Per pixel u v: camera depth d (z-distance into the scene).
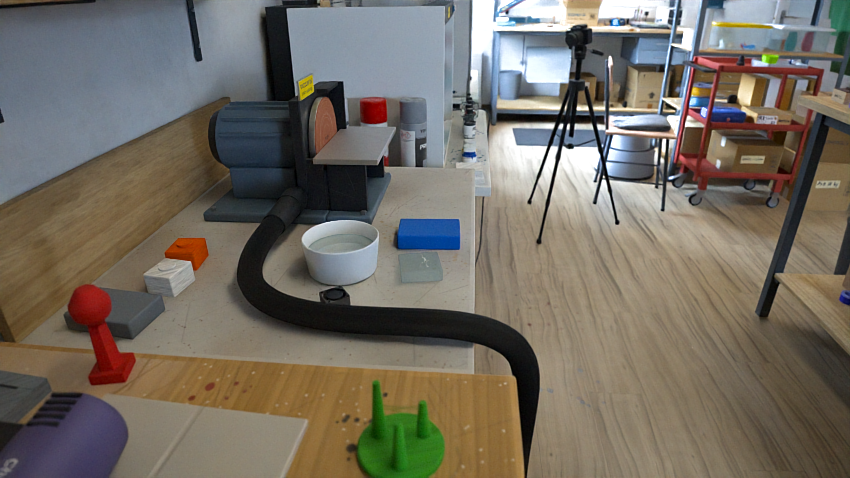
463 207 0.979
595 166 3.758
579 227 2.905
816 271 2.432
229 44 1.189
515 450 0.420
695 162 3.313
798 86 3.297
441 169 1.178
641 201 3.243
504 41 5.297
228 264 0.788
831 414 1.605
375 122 1.210
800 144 2.925
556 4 5.094
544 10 5.081
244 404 0.469
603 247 2.684
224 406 0.466
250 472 0.392
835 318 1.712
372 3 1.672
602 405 1.678
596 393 1.728
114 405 0.454
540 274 2.443
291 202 0.849
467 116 1.682
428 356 0.591
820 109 1.668
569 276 2.424
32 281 0.630
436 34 1.185
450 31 1.689
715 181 3.566
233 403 0.470
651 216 3.034
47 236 0.652
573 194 3.356
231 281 0.743
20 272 0.611
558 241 2.751
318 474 0.400
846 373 1.777
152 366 0.515
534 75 4.870
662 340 1.979
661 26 4.457
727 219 2.988
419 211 0.964
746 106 3.128
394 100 1.262
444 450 0.414
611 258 2.576
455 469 0.404
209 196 1.044
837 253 2.594
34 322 0.634
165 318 0.660
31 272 0.628
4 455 0.321
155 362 0.521
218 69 1.143
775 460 1.454
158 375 0.503
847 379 1.749
